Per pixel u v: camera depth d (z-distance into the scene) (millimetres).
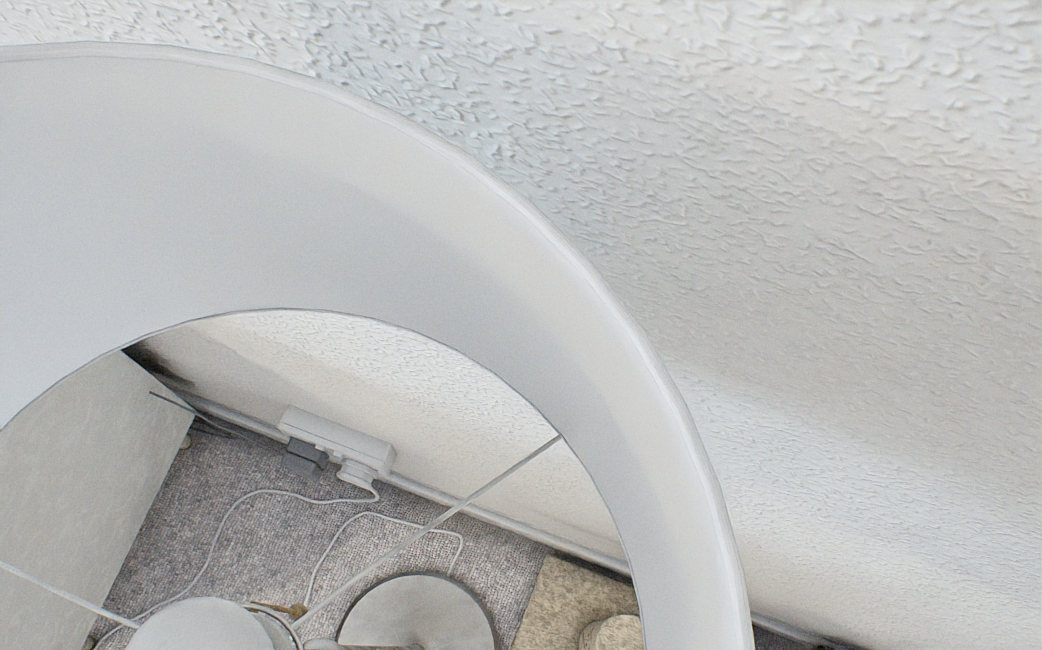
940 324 470
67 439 1277
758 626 1719
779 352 576
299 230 495
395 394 1098
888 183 379
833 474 764
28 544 1281
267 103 359
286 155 404
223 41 471
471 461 1327
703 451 306
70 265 507
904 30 302
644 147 420
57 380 626
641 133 411
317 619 1725
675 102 381
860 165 375
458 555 1752
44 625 1413
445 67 419
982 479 650
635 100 390
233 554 1748
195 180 442
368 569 540
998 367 490
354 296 599
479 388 928
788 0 308
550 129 435
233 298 615
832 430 670
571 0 347
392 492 1785
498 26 378
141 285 561
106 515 1476
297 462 1459
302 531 1761
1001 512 700
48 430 1223
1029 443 565
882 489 754
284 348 1088
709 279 519
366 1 395
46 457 1243
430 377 960
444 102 447
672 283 541
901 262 430
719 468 876
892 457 676
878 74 324
